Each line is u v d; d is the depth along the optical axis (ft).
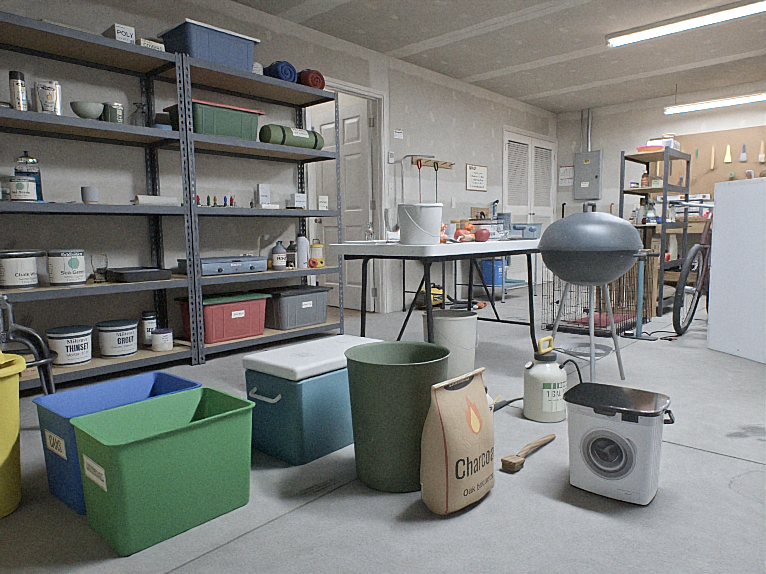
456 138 19.712
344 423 6.564
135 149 11.245
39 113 8.620
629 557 4.346
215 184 12.643
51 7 9.991
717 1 13.190
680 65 18.334
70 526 4.934
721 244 11.284
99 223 10.811
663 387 8.911
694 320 15.204
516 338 13.044
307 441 6.127
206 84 12.140
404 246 7.339
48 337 9.459
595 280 8.421
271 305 12.798
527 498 5.306
